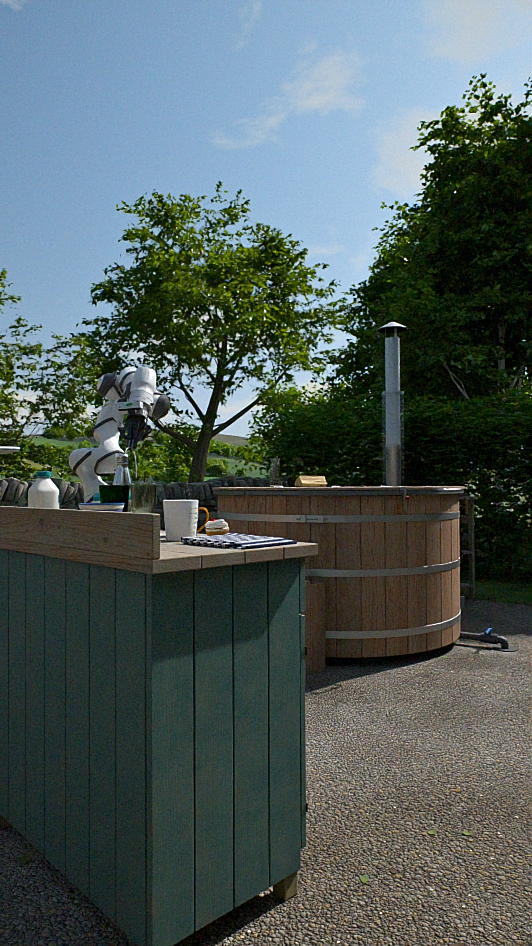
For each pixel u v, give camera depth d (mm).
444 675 3389
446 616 3802
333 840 1819
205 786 1383
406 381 9691
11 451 2461
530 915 1498
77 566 1521
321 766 2298
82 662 1500
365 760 2347
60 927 1465
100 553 1417
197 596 1376
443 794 2086
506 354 9955
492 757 2367
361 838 1828
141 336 27044
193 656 1373
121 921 1366
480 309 9913
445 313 8336
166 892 1310
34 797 1684
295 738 1576
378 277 12925
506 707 2898
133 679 1339
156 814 1297
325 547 3563
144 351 25422
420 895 1573
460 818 1935
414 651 3624
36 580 1685
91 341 24220
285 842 1547
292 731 1569
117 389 2732
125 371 2643
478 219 10271
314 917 1495
